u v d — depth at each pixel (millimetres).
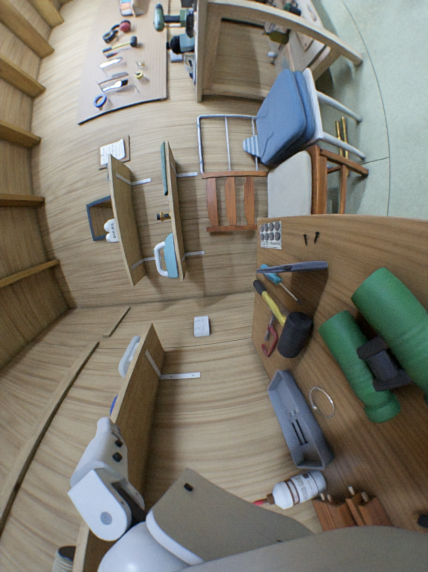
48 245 781
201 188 841
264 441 265
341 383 151
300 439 215
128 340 711
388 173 297
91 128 496
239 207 924
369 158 352
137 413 273
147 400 347
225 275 1127
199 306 1041
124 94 415
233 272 1125
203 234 976
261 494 130
